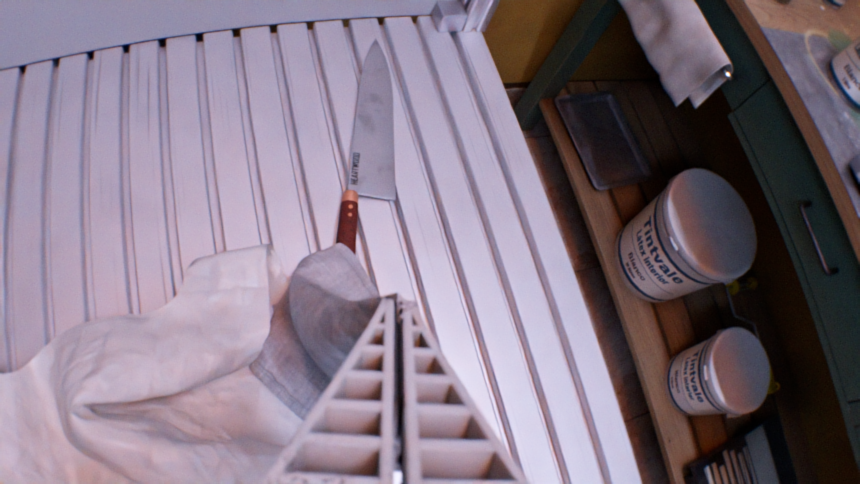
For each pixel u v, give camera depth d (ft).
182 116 1.567
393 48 1.871
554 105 4.773
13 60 1.443
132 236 1.399
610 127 4.842
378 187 1.619
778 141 2.536
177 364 1.161
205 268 1.347
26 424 1.068
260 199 1.576
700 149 5.096
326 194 1.593
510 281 1.638
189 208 1.469
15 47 1.400
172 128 1.544
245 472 1.085
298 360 1.361
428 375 0.492
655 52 2.982
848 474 3.853
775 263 4.578
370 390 0.485
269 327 1.314
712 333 4.306
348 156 1.658
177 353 1.177
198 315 1.294
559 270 1.695
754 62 2.586
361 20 1.881
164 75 1.646
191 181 1.500
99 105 1.506
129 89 1.553
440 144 1.759
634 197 4.615
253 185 1.587
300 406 1.328
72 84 1.506
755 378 3.522
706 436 3.929
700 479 3.584
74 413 0.957
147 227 1.416
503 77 4.927
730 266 3.535
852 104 2.342
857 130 2.303
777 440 3.956
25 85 1.459
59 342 1.169
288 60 1.738
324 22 1.837
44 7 1.317
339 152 1.701
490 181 1.754
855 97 2.300
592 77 5.312
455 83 1.872
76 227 1.356
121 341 1.149
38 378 1.152
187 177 1.501
